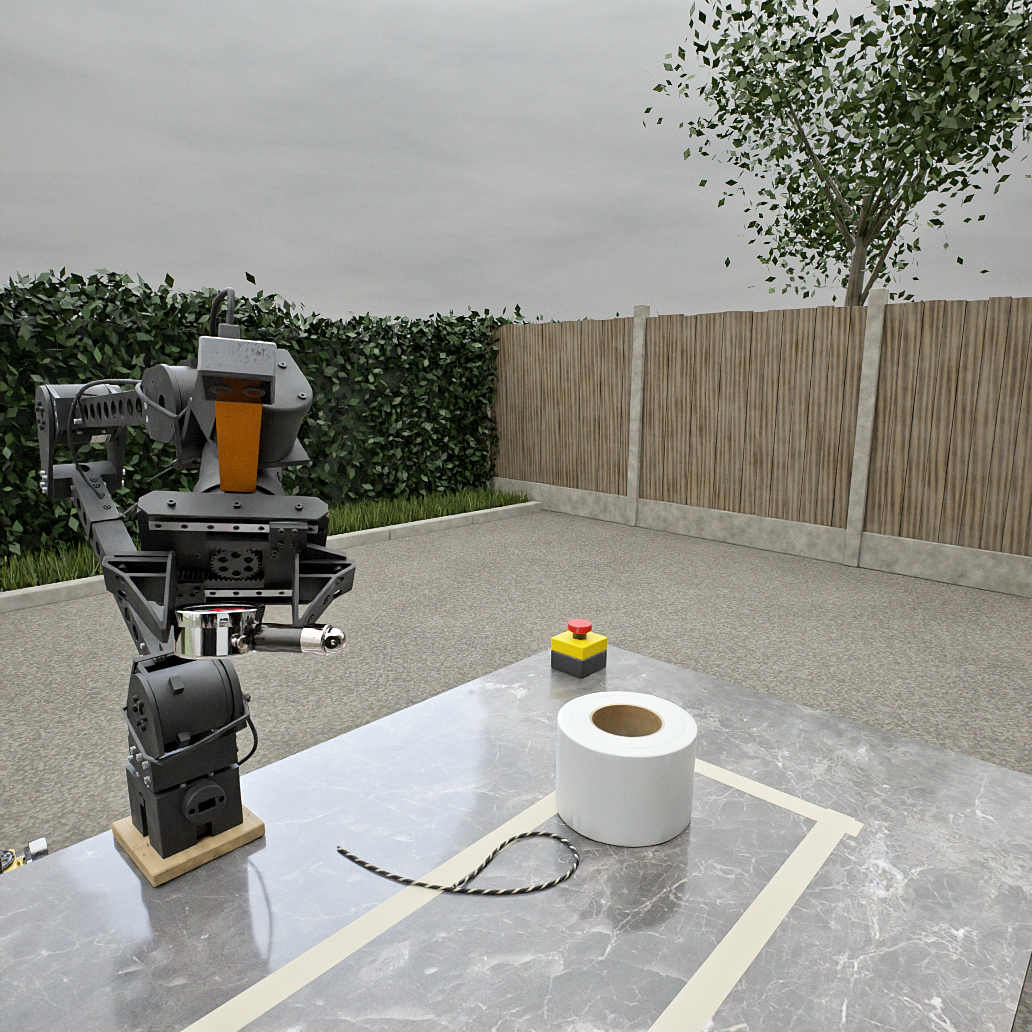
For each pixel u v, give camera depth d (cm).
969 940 60.6
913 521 470.1
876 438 479.6
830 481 504.9
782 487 531.0
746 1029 52.3
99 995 54.4
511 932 61.8
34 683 297.0
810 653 340.0
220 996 54.6
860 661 330.4
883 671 319.0
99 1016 52.5
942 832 75.6
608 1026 52.6
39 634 353.4
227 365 39.8
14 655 326.3
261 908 64.1
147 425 57.1
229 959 58.3
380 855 71.7
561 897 66.1
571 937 61.2
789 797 82.2
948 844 73.6
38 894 65.0
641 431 613.1
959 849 72.8
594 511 659.7
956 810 79.6
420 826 76.5
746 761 90.1
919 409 458.6
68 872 68.1
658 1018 53.2
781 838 74.8
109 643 343.2
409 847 73.0
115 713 272.0
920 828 76.4
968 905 64.8
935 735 260.8
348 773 86.6
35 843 183.6
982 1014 53.3
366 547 543.1
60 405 78.6
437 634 361.4
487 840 74.3
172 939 60.2
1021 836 74.8
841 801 81.5
